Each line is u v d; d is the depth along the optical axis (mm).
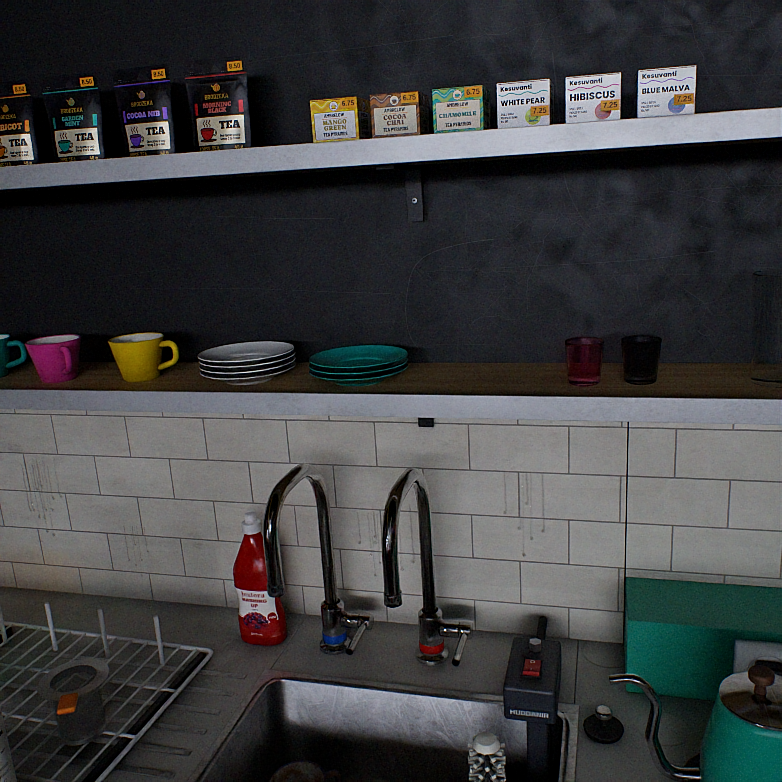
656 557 1167
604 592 1203
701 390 948
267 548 1002
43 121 1240
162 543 1395
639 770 959
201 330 1269
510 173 1080
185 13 1136
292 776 1143
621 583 1192
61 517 1438
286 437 1273
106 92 1200
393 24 1066
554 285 1106
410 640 1260
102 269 1285
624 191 1049
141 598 1442
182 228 1229
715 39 974
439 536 1250
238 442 1298
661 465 1128
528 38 1028
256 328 1243
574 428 1146
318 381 1106
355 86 1102
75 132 1112
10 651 1256
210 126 1056
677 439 1112
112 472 1381
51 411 1379
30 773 1016
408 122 959
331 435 1251
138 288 1277
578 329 1114
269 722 1175
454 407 966
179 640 1300
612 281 1084
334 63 1101
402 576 1287
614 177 1047
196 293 1253
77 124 1110
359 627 1205
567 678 1142
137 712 1087
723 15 965
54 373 1187
